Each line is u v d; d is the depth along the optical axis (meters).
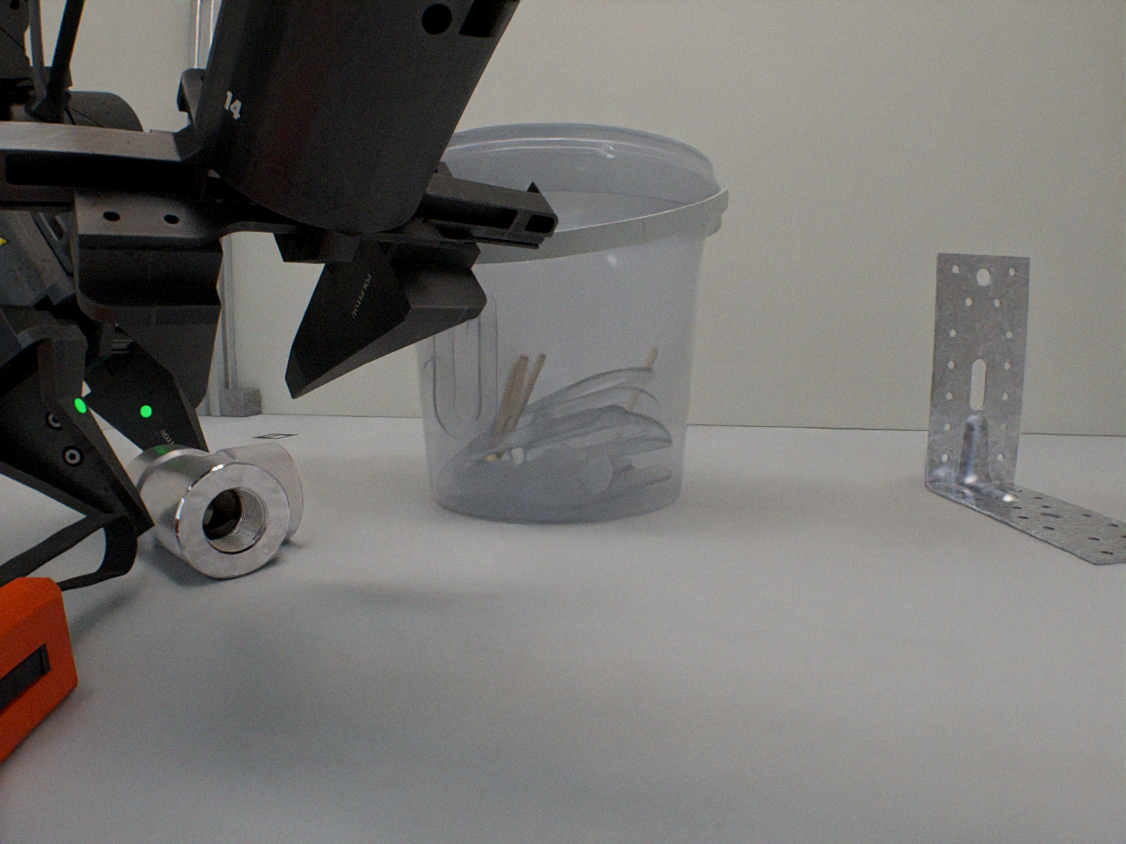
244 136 0.119
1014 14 0.571
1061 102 0.574
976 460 0.377
